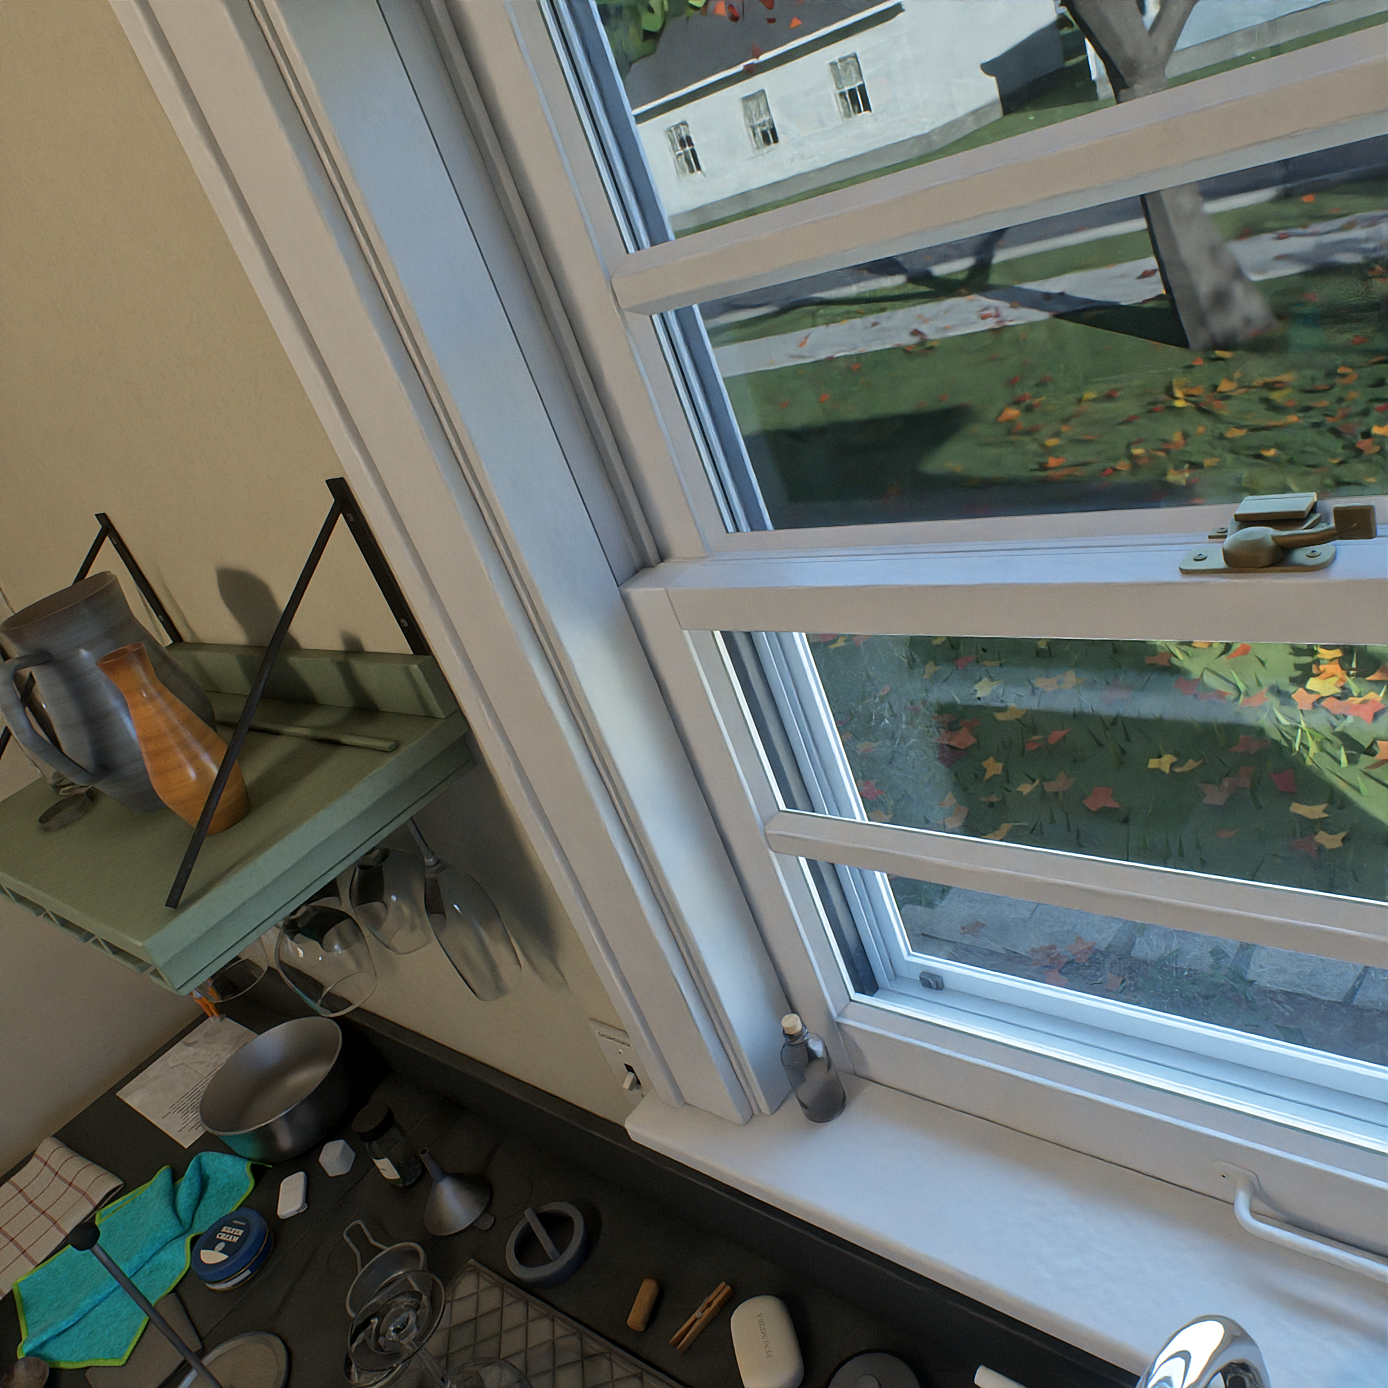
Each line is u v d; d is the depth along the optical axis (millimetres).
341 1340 1178
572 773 816
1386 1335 666
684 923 876
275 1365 1171
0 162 871
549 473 753
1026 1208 814
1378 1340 665
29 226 899
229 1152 1503
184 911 750
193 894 768
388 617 892
